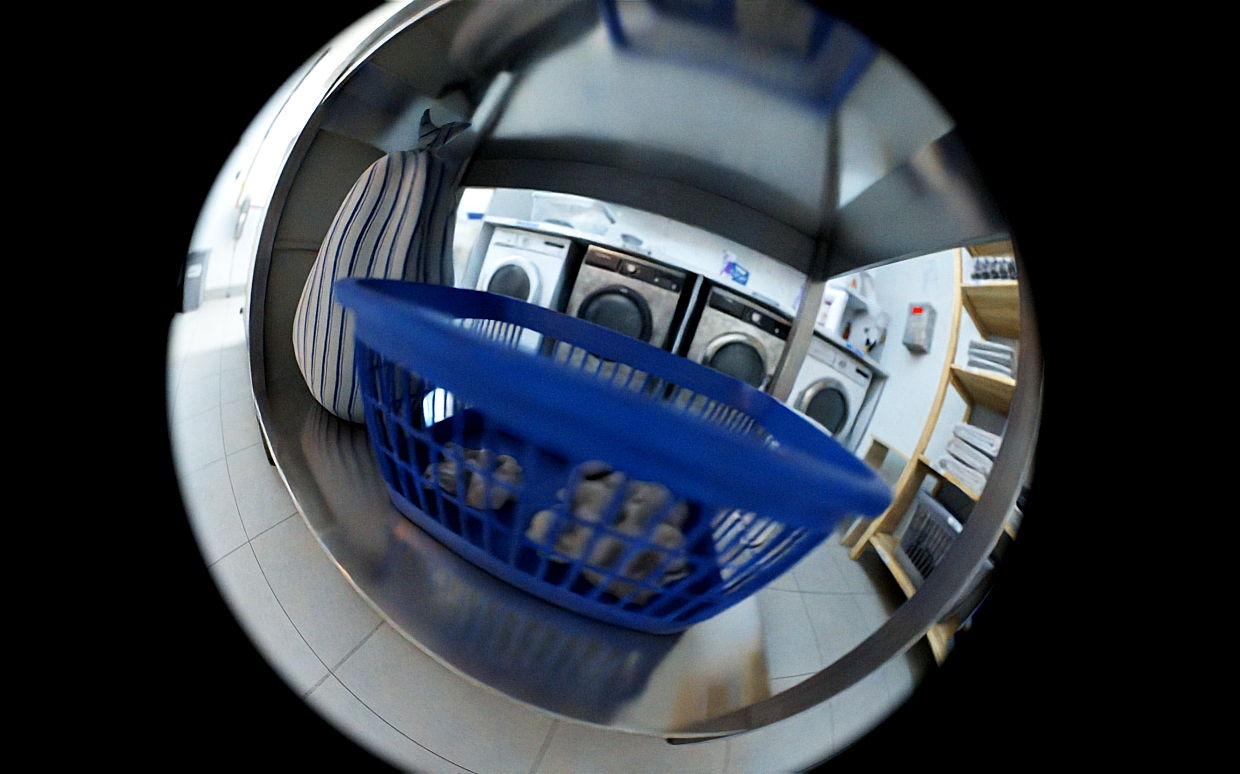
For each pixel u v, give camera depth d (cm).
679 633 22.4
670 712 11.7
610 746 12.4
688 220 49.6
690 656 19.1
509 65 18.4
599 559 25.6
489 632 17.2
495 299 47.5
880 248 23.0
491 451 16.8
